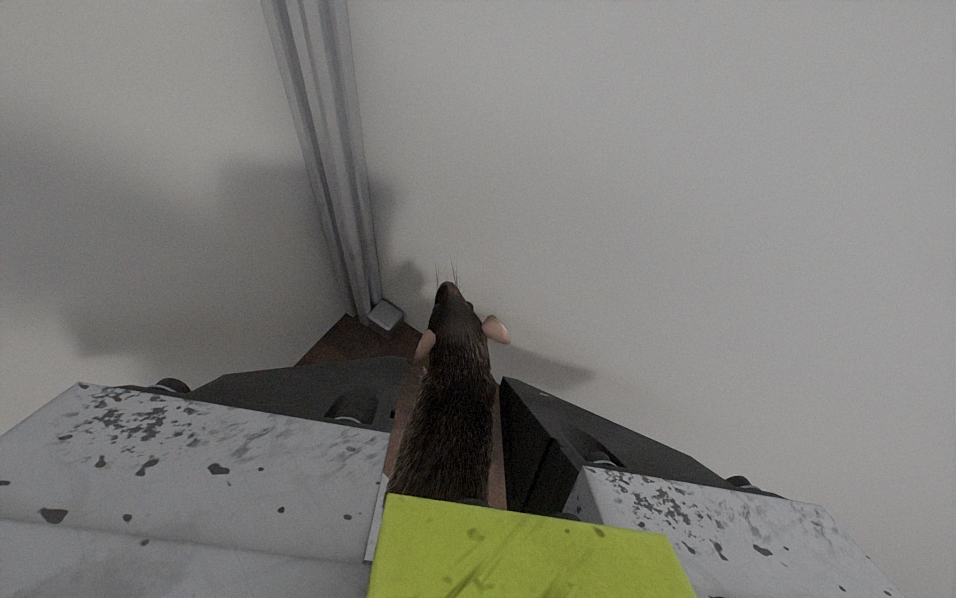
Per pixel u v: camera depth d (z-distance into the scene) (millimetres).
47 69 104
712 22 93
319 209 220
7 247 116
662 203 131
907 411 134
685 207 128
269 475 51
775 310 135
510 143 147
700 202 124
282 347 266
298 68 156
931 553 174
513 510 94
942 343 114
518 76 128
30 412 147
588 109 123
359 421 68
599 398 237
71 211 124
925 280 106
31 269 124
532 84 127
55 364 145
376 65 156
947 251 99
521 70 126
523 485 91
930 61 80
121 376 172
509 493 100
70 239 128
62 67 106
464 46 131
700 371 175
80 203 125
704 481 75
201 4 125
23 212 115
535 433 90
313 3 133
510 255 191
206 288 185
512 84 131
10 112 102
